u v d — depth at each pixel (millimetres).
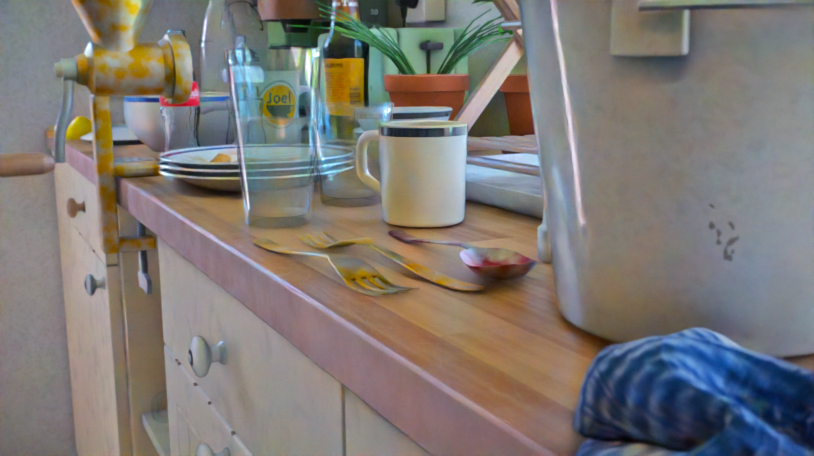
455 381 358
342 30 1147
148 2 1015
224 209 799
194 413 836
